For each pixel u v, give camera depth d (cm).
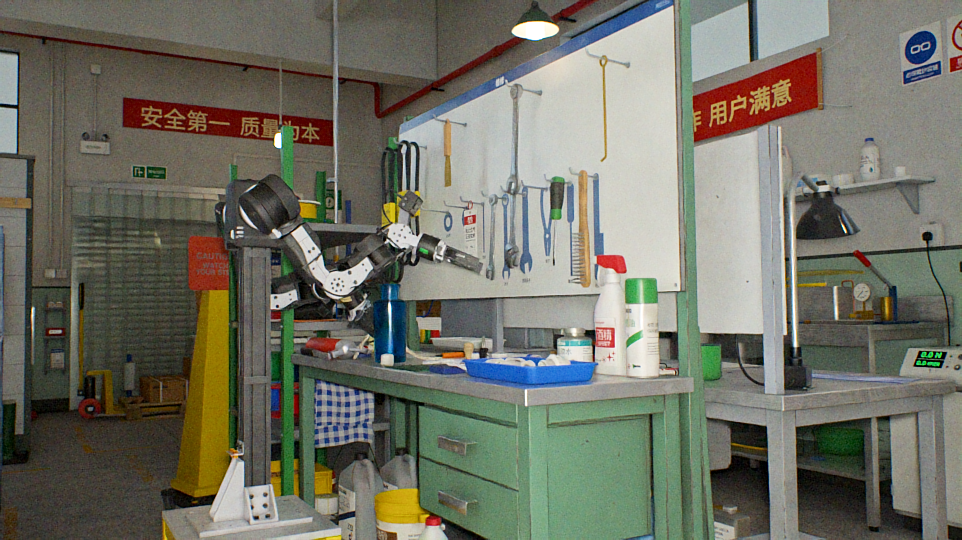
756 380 192.6
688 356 161.1
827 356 419.2
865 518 350.9
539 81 205.5
